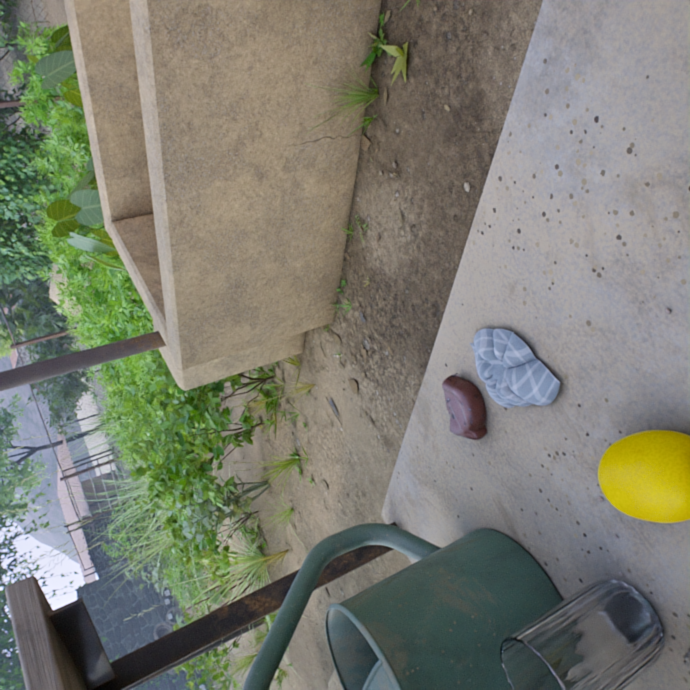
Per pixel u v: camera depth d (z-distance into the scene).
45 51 4.809
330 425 3.018
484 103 1.534
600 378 0.424
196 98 1.673
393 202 2.005
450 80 1.616
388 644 0.480
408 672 0.468
